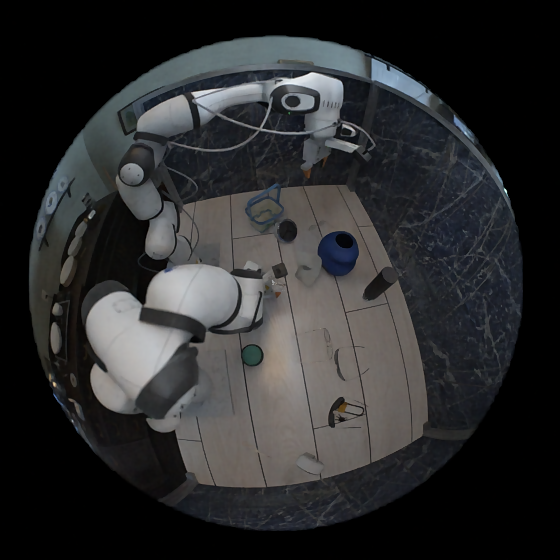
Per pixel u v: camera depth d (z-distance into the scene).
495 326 0.311
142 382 0.167
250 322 0.524
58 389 0.382
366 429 0.647
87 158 1.044
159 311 0.215
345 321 0.858
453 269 0.539
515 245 0.169
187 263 0.821
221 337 0.836
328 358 0.793
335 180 1.205
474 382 0.369
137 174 0.331
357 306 0.885
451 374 0.530
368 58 0.573
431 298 0.689
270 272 0.671
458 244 0.492
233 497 0.425
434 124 0.357
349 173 1.146
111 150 1.217
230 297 0.321
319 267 0.869
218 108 0.328
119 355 0.167
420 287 0.760
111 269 1.350
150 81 0.644
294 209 1.136
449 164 0.405
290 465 0.592
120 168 0.301
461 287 0.504
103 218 1.226
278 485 0.540
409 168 0.644
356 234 1.058
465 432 0.253
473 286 0.439
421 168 0.570
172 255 0.715
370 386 0.731
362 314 0.869
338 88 0.259
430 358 0.690
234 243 1.038
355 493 0.343
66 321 0.740
